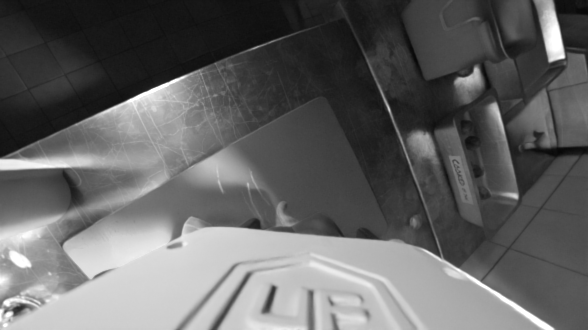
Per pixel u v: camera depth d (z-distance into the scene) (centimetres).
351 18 30.0
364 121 31.5
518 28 24.7
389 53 32.5
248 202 24.9
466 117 38.7
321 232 11.1
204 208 23.3
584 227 34.7
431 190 37.0
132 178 22.2
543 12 41.2
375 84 32.7
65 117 82.4
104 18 84.8
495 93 32.6
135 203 21.0
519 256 36.9
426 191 36.6
